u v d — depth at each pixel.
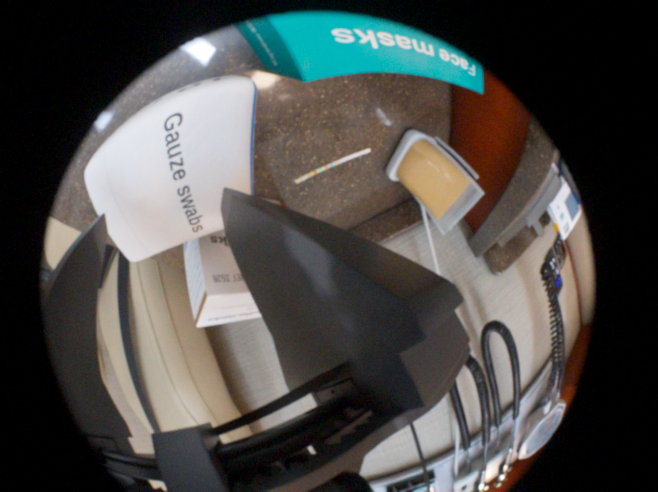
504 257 0.284
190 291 0.180
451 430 0.276
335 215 0.340
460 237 0.345
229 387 0.455
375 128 0.186
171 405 0.265
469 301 0.321
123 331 0.277
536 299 0.245
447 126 0.185
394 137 0.206
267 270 0.054
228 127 0.058
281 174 0.215
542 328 0.221
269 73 0.080
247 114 0.058
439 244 0.359
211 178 0.078
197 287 0.155
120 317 0.273
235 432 0.282
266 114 0.132
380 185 0.303
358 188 0.293
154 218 0.077
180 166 0.062
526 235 0.258
